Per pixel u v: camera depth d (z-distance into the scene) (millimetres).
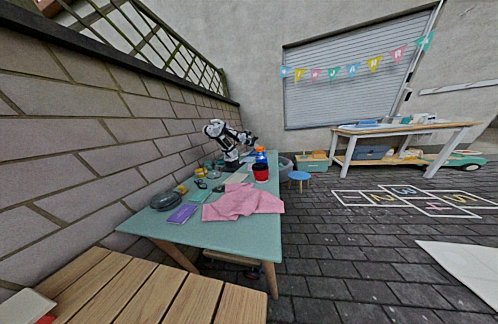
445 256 668
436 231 808
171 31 839
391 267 657
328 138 1841
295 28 1307
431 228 831
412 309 515
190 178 759
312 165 1790
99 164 400
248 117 1935
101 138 407
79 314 226
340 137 1797
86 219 367
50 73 321
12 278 263
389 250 735
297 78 1498
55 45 332
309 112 1768
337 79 1506
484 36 1084
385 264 673
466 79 1239
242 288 234
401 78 1382
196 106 903
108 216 414
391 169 1657
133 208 485
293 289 620
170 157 664
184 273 270
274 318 537
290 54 1476
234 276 703
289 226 983
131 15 1557
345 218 992
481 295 522
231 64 1606
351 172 1711
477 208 934
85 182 371
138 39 1684
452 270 610
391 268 653
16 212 271
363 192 1274
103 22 1666
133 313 219
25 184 282
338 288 604
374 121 1313
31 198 288
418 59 1261
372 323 494
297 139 1953
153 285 256
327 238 851
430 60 1224
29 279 281
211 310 210
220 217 387
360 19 1182
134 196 491
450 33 1114
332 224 953
